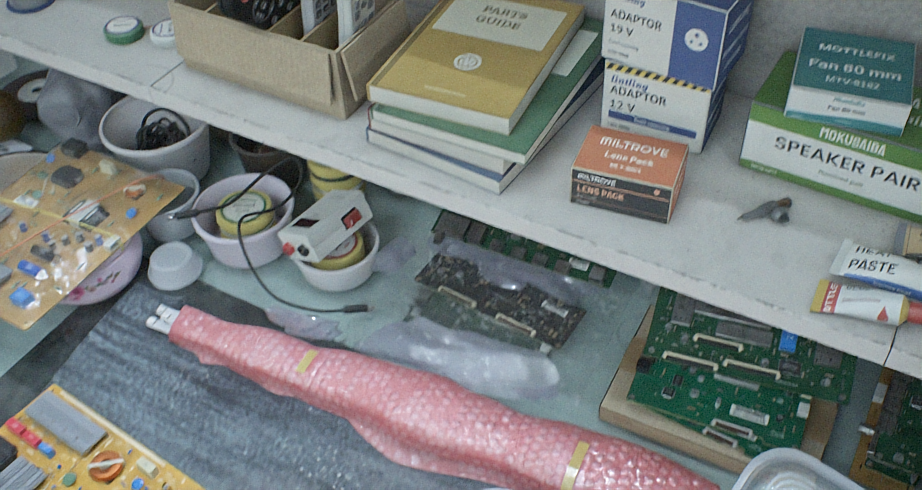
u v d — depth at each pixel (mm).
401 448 925
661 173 768
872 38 788
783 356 917
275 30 888
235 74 938
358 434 949
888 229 771
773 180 818
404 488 904
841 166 778
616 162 780
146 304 1084
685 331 945
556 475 868
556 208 803
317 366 974
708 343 933
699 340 936
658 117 839
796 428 893
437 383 938
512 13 896
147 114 1215
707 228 779
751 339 926
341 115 897
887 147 745
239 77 938
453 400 925
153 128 1271
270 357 987
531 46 856
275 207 1111
